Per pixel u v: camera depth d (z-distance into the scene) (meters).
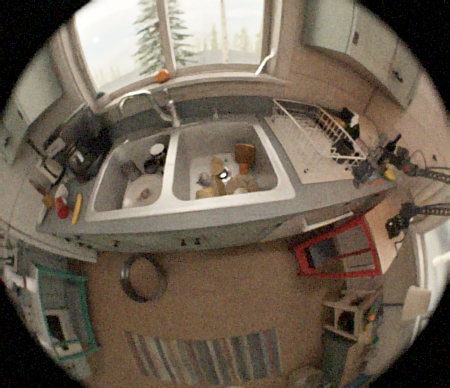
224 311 0.906
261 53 0.424
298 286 0.978
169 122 0.636
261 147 0.549
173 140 0.546
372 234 0.330
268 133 0.565
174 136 0.561
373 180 0.432
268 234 0.839
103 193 0.474
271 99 0.594
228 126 0.614
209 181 0.647
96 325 0.601
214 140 0.677
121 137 0.607
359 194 0.406
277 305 0.908
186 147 0.663
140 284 0.990
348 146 0.401
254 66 0.500
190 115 0.641
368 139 0.503
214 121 0.611
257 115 0.650
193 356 0.632
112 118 0.522
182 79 0.449
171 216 0.380
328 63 0.340
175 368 0.511
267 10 0.168
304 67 0.407
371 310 0.326
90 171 0.440
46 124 0.251
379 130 0.485
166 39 0.284
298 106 0.625
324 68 0.378
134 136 0.595
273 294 0.965
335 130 0.525
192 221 0.373
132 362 0.437
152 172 0.681
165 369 0.480
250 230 0.677
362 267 0.735
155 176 0.670
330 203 0.390
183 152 0.628
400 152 0.240
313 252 0.903
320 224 0.570
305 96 0.575
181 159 0.581
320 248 0.913
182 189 0.542
